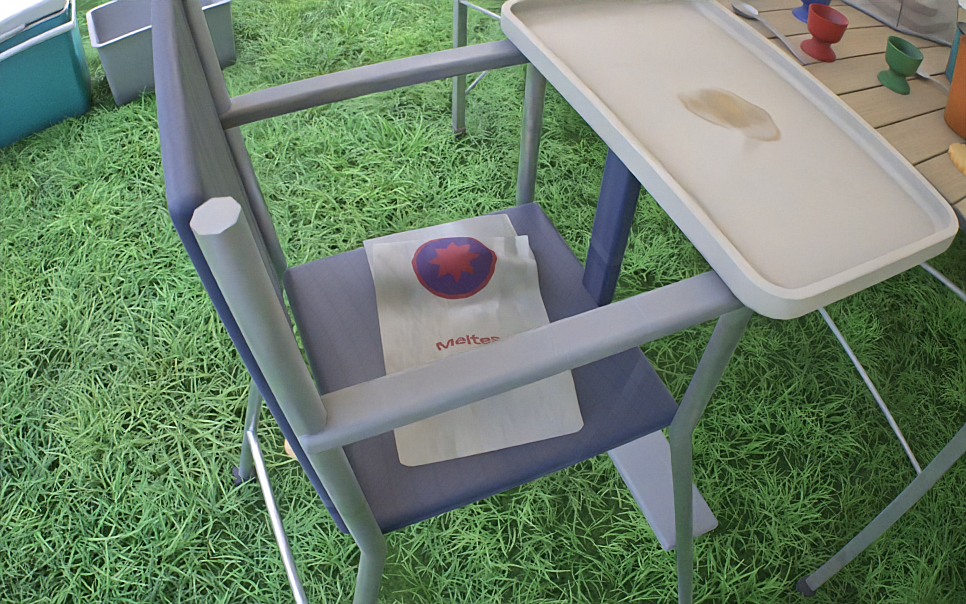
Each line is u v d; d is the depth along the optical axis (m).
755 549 1.017
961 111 0.578
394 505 0.523
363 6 2.107
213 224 0.241
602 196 0.581
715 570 0.986
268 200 1.515
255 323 0.278
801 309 0.396
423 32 1.980
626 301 0.414
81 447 1.104
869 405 1.211
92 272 1.350
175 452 1.111
